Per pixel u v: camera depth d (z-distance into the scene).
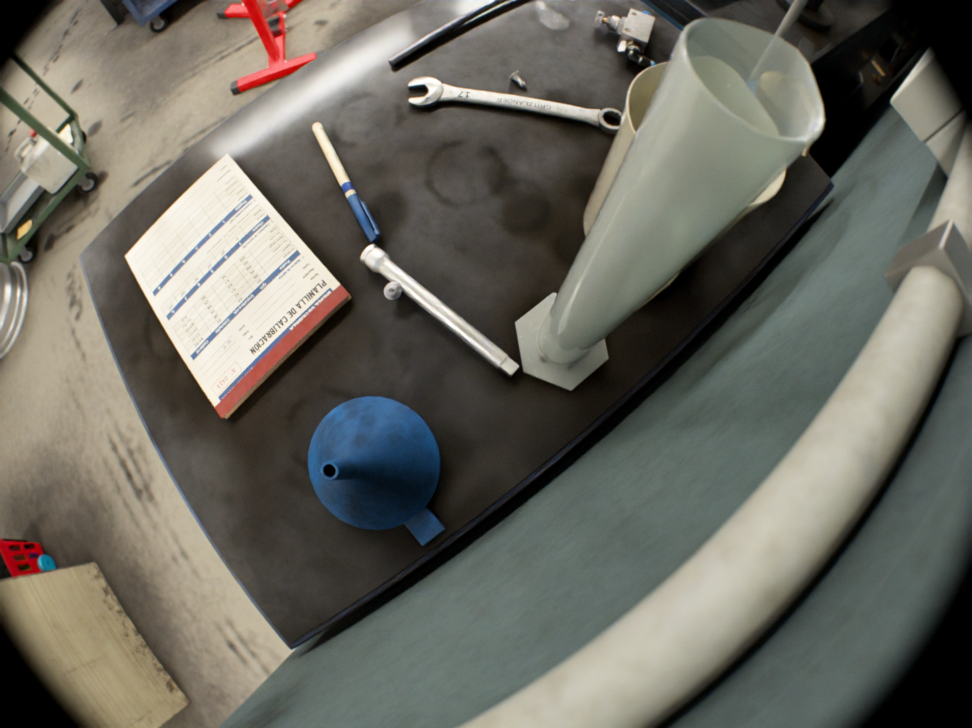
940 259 0.067
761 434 0.139
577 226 0.398
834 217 0.337
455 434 0.366
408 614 0.268
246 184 0.404
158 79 1.549
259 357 0.372
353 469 0.271
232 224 0.396
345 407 0.351
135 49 1.613
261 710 0.223
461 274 0.391
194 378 0.377
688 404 0.256
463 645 0.161
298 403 0.372
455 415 0.369
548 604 0.148
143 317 0.389
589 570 0.152
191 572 1.173
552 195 0.404
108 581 1.154
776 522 0.061
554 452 0.362
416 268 0.393
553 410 0.369
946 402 0.062
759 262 0.391
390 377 0.375
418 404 0.371
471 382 0.374
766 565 0.057
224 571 1.176
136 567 1.170
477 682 0.122
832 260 0.237
